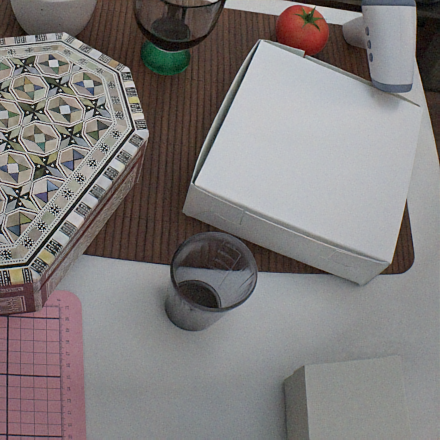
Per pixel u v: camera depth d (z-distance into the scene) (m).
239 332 0.453
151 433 0.386
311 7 0.733
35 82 0.501
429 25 2.048
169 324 0.454
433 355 0.441
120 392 0.408
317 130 0.539
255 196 0.486
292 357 0.439
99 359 0.426
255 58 0.592
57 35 0.547
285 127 0.538
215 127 0.550
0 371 0.405
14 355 0.416
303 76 0.583
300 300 0.477
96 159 0.463
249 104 0.552
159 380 0.418
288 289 0.484
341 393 0.373
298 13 0.649
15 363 0.412
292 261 0.500
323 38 0.641
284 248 0.494
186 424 0.393
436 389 0.419
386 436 0.350
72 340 0.432
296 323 0.462
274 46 0.606
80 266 0.481
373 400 0.369
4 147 0.455
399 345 0.448
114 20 0.674
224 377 0.424
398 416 0.360
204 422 0.396
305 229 0.469
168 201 0.530
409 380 0.425
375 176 0.510
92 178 0.452
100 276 0.477
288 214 0.477
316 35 0.637
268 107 0.552
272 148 0.521
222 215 0.496
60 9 0.580
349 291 0.485
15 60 0.516
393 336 0.454
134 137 0.483
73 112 0.486
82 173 0.452
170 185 0.542
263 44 0.606
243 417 0.400
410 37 0.553
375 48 0.565
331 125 0.545
